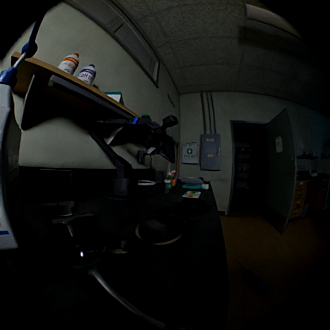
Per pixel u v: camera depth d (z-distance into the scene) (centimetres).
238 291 24.0
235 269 51.5
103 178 61.3
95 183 55.5
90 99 31.2
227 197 190.7
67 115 37.6
